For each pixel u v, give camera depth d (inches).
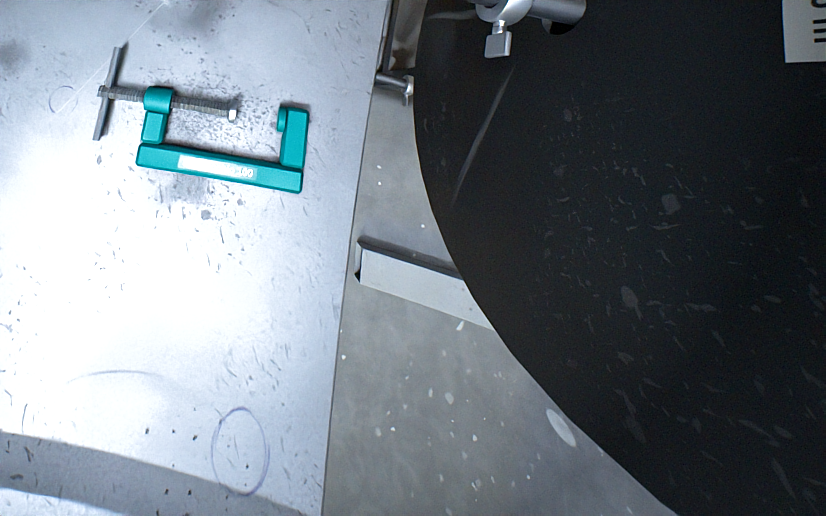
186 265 13.46
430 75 18.25
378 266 41.09
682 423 7.85
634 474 8.45
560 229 10.29
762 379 7.08
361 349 41.37
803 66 7.22
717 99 8.01
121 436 12.57
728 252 7.52
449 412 40.41
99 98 14.80
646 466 8.29
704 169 7.96
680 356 7.93
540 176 11.11
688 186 8.12
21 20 15.58
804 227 6.88
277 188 13.50
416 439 40.00
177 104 14.06
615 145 9.43
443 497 39.26
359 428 40.13
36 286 13.44
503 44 10.86
